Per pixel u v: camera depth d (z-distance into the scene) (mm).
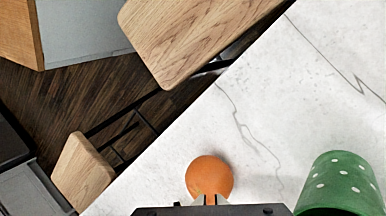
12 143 2434
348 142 250
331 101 245
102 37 864
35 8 649
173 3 592
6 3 670
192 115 332
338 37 225
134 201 462
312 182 217
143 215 153
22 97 2404
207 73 1357
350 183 198
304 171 283
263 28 1142
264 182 313
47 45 706
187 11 582
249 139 303
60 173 1148
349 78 231
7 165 2418
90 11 792
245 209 157
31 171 2582
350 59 226
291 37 243
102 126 1120
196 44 599
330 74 238
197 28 584
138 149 1841
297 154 280
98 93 1846
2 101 2634
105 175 975
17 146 2446
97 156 987
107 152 2038
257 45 261
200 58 607
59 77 2011
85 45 814
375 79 222
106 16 851
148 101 1633
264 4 498
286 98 265
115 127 1883
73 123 2134
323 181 207
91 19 804
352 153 248
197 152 349
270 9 498
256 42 261
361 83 228
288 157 286
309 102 255
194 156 354
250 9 514
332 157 243
